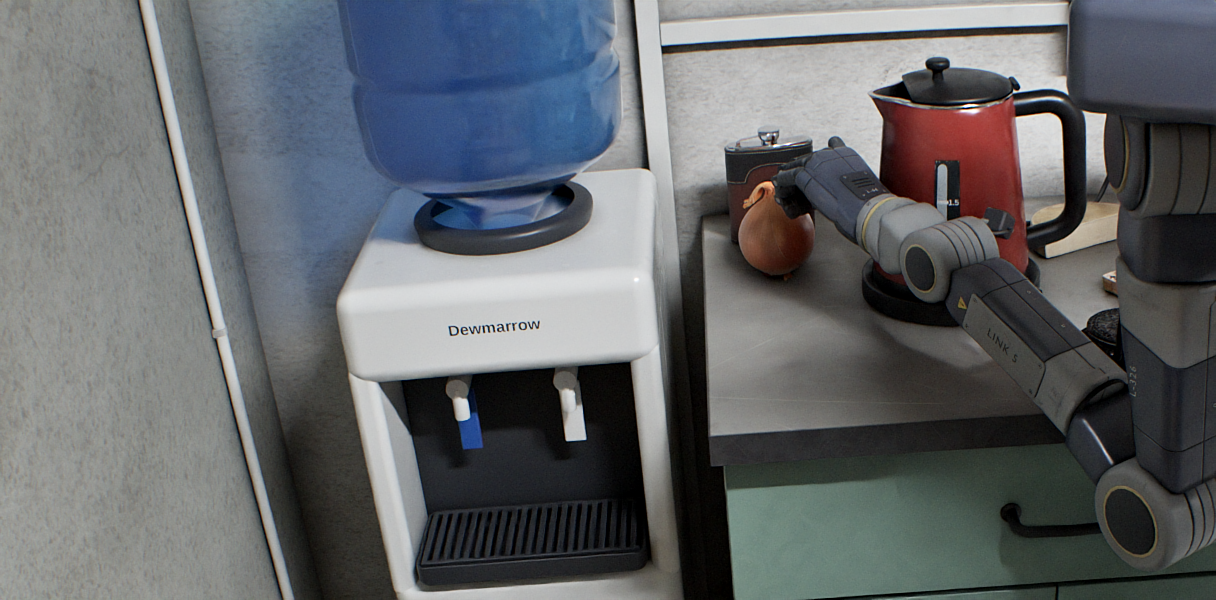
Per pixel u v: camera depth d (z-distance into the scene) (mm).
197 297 1610
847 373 1416
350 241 1776
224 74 1652
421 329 1456
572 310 1455
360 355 1467
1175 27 863
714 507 2010
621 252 1482
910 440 1341
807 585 1459
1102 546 1452
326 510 1979
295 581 1924
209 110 1667
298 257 1782
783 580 1454
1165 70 880
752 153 1634
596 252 1486
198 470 1590
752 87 1702
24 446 1178
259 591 1774
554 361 1486
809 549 1436
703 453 1964
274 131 1694
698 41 1650
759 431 1331
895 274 1381
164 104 1505
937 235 1315
